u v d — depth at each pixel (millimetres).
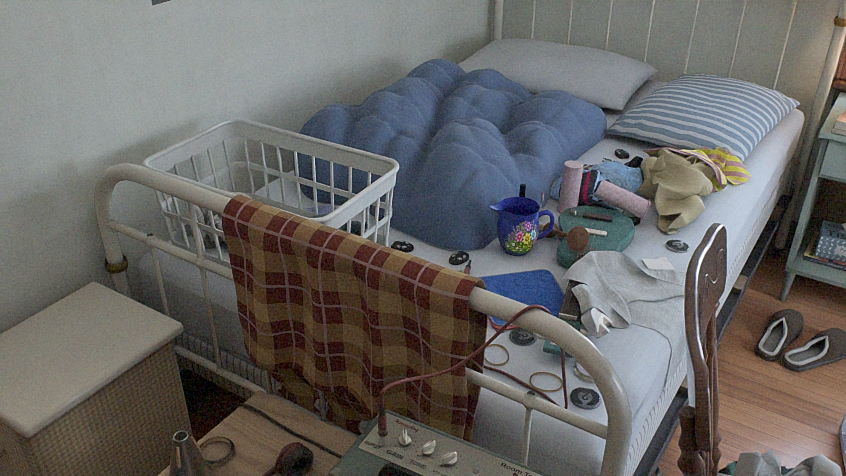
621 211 2063
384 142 2051
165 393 1775
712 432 1389
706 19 2852
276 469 1478
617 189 1980
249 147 2239
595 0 3047
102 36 1733
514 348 1583
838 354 2479
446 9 2939
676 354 1719
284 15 2206
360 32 2528
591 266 1753
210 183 2148
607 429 1246
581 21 3116
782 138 2485
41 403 1500
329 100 2492
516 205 1884
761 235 2631
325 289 1430
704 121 2340
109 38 1750
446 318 1293
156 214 2015
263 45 2169
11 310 1736
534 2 3093
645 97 2568
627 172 2132
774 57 2783
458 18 3034
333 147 1850
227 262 1780
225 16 2021
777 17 2720
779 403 2328
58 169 1735
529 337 1603
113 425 1666
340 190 1894
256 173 2297
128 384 1669
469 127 2126
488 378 1356
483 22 3215
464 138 2017
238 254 1542
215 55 2030
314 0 2295
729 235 1993
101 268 1915
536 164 2055
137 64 1833
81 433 1597
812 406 2317
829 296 2791
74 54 1688
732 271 2196
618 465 1259
